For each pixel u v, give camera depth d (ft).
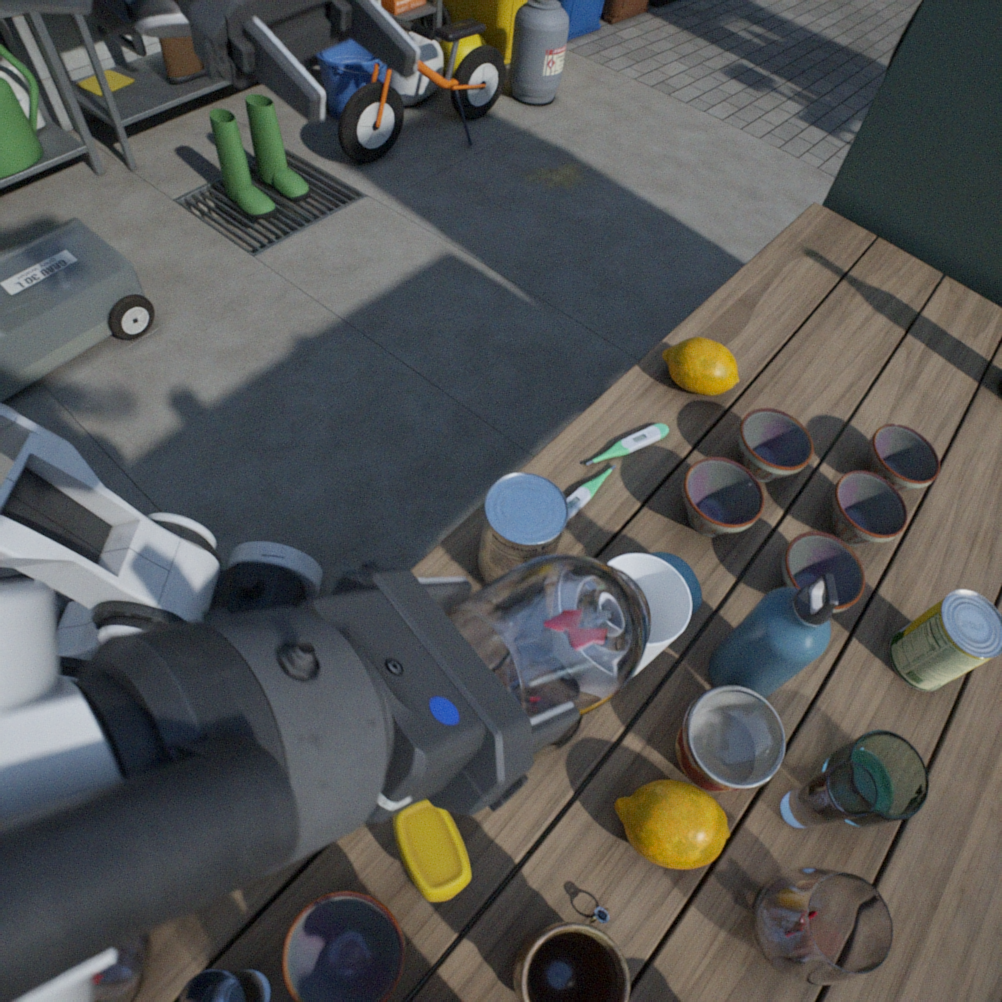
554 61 8.804
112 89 7.662
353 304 6.712
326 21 1.262
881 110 3.574
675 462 2.787
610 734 2.165
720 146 9.246
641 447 2.803
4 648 0.473
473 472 5.736
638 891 1.912
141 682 0.594
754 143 9.426
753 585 2.509
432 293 6.894
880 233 4.019
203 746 0.550
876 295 3.577
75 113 7.020
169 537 2.851
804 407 3.036
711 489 2.641
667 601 2.045
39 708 0.484
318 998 1.584
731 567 2.542
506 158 8.463
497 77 8.660
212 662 0.635
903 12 13.730
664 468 2.765
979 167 3.427
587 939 1.669
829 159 9.445
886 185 3.813
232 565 4.486
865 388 3.153
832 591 1.758
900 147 3.629
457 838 1.528
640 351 6.709
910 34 3.263
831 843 2.022
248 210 7.293
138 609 2.690
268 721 0.631
